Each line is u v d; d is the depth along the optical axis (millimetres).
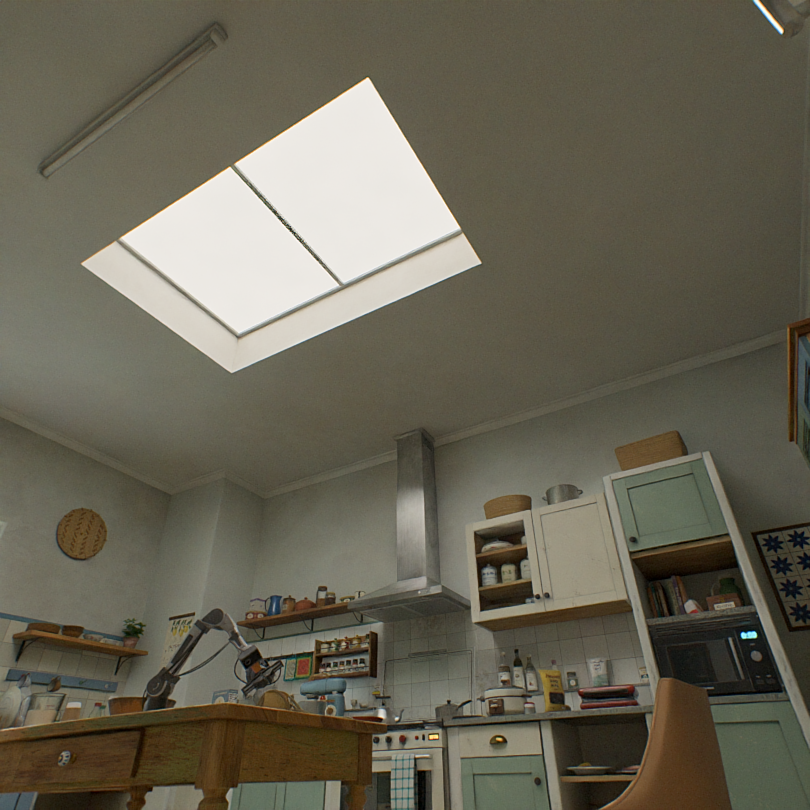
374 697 4068
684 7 2210
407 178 3191
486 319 3664
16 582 4171
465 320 3669
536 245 3165
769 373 3741
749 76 2427
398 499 4533
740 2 2204
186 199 3282
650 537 3099
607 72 2398
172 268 3715
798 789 2345
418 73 2390
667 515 3116
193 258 3648
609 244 3165
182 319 3810
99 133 2512
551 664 3560
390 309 3576
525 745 2925
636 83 2438
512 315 3636
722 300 3546
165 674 1944
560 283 3408
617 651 3403
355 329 3726
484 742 3034
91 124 2529
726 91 2476
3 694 3793
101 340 3776
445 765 3077
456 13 2208
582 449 4179
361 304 3673
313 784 3425
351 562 4774
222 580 4927
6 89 2435
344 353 3930
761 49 2342
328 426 4714
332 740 1723
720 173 2805
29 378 4110
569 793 2863
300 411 4522
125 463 5195
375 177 3183
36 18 2219
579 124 2585
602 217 3013
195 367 4033
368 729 1823
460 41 2290
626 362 4057
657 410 4021
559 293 3478
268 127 2577
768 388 3697
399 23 2234
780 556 3207
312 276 3794
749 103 2522
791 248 3209
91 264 3287
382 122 2918
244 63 2349
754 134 2641
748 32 2289
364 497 5049
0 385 4176
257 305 4013
